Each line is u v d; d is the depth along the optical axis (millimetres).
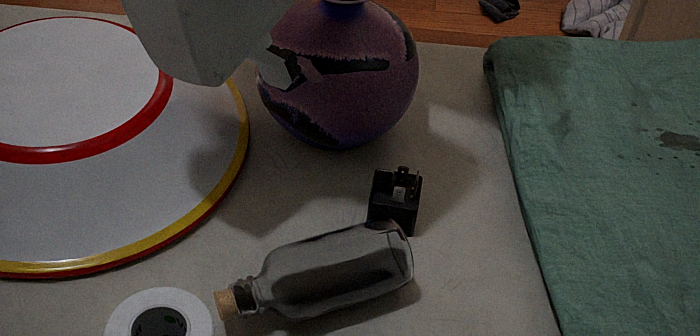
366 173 512
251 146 521
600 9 2178
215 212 482
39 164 438
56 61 488
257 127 534
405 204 467
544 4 2272
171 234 457
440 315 443
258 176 504
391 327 435
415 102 562
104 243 445
